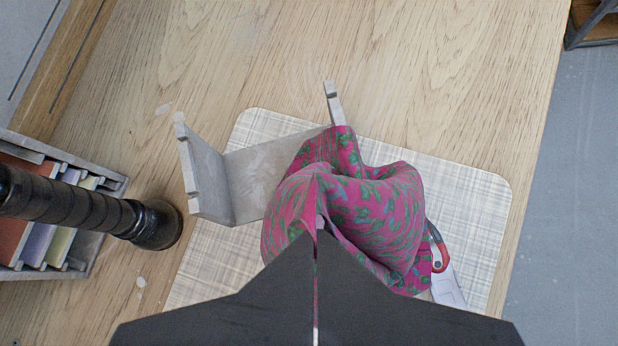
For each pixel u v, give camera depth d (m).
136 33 0.540
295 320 0.080
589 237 1.212
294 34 0.513
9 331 0.463
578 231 1.220
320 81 0.493
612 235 1.206
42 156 0.357
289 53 0.507
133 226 0.391
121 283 0.462
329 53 0.501
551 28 0.476
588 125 1.291
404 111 0.472
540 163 1.280
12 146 0.360
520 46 0.475
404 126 0.468
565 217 1.233
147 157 0.496
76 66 0.522
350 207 0.183
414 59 0.486
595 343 1.143
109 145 0.505
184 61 0.522
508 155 0.447
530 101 0.458
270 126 0.484
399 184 0.263
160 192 0.483
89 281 0.467
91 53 0.540
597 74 1.327
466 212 0.435
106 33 0.546
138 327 0.078
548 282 1.196
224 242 0.457
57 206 0.289
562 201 1.245
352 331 0.077
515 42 0.477
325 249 0.114
